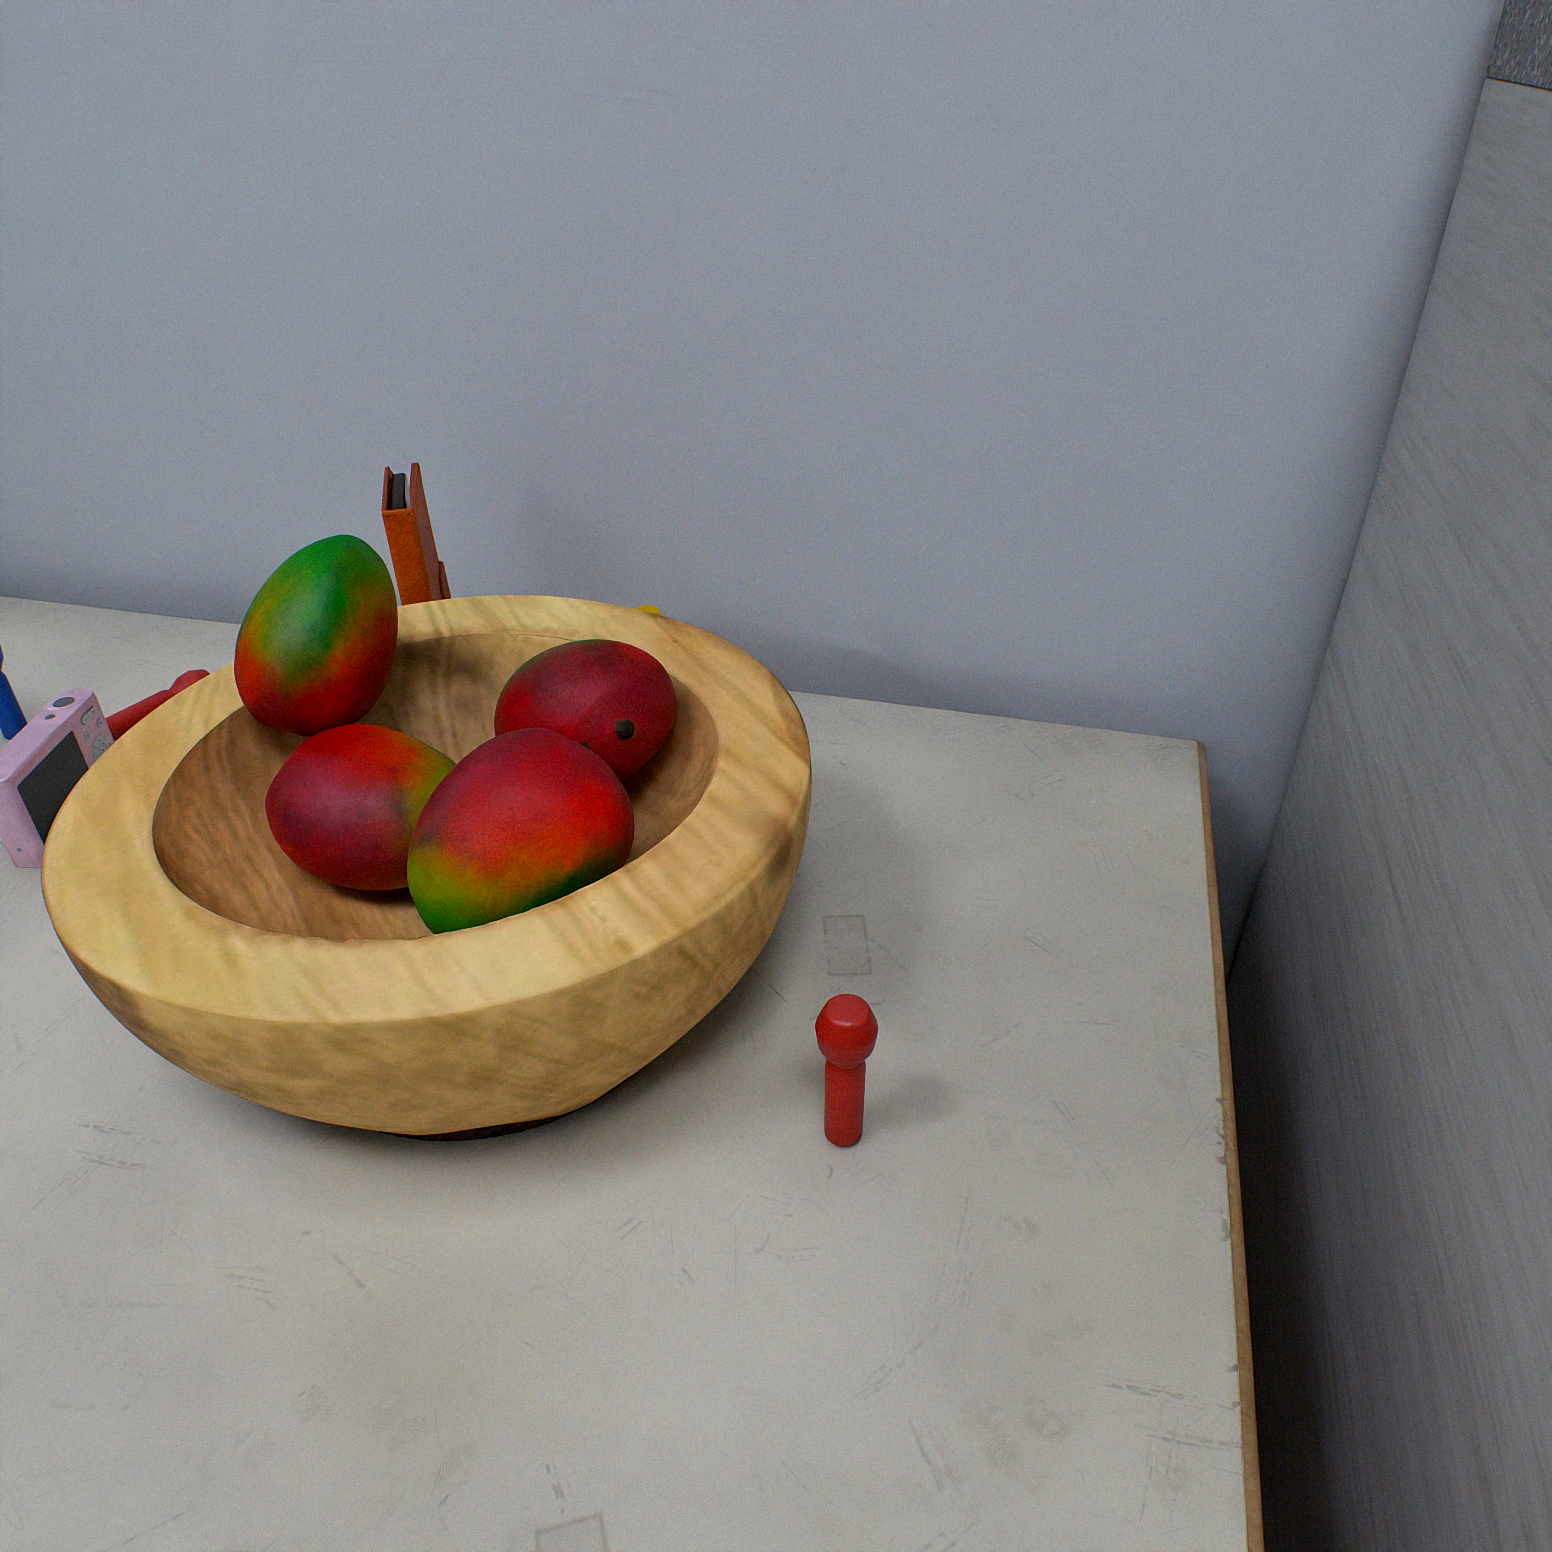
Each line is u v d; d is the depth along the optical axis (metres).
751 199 0.594
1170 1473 0.331
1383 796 0.494
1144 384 0.593
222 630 0.802
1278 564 0.627
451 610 0.571
